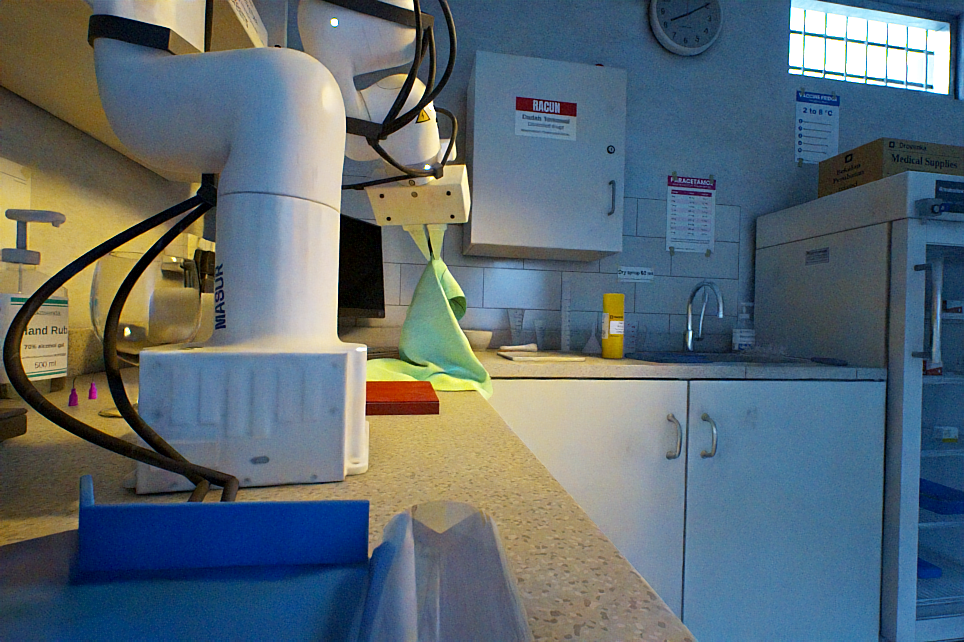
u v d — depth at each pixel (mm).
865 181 1472
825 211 1465
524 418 1053
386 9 430
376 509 221
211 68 285
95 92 550
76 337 649
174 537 126
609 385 1088
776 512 1166
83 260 265
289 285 285
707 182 1766
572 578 165
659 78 1731
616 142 1436
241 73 281
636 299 1720
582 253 1495
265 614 108
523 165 1385
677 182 1745
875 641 1220
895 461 1232
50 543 138
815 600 1187
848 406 1201
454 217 610
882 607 1256
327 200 305
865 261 1330
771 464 1163
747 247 1798
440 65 1591
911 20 1983
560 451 1068
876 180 1437
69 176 651
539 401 1059
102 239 722
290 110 282
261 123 277
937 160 1456
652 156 1728
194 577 122
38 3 394
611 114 1432
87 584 118
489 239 1369
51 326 493
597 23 1688
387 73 1561
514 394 1048
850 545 1205
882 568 1270
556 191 1403
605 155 1430
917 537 1226
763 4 1805
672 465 1117
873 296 1304
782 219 1638
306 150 289
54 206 625
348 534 132
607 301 1288
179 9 334
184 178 887
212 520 128
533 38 1647
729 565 1144
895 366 1239
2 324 451
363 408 284
